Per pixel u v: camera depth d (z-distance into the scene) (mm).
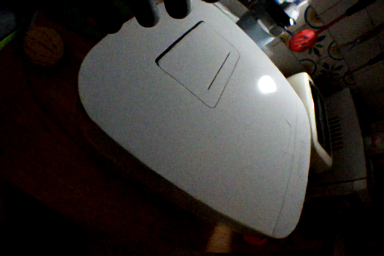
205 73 159
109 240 848
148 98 124
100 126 103
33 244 458
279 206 164
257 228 142
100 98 107
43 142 221
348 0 265
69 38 288
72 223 772
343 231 727
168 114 128
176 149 124
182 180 120
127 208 263
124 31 132
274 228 154
